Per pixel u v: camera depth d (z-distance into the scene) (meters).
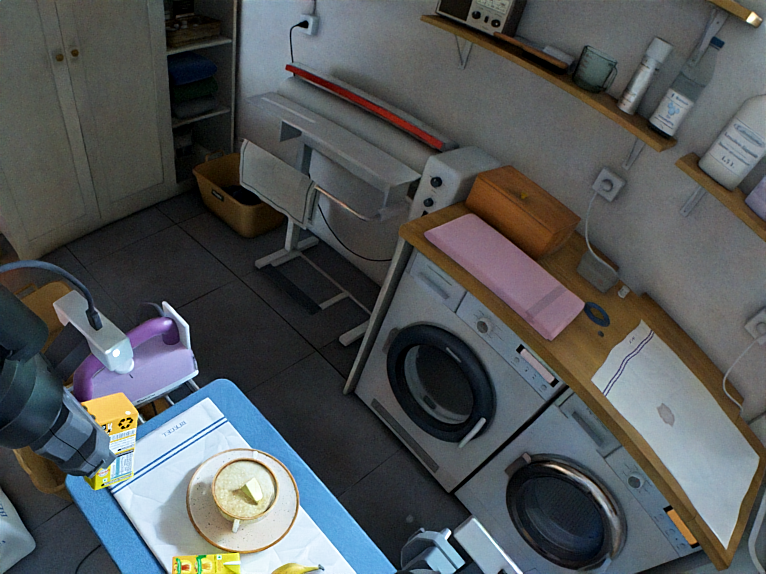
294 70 1.467
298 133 1.600
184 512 0.793
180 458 0.832
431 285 1.259
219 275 2.274
